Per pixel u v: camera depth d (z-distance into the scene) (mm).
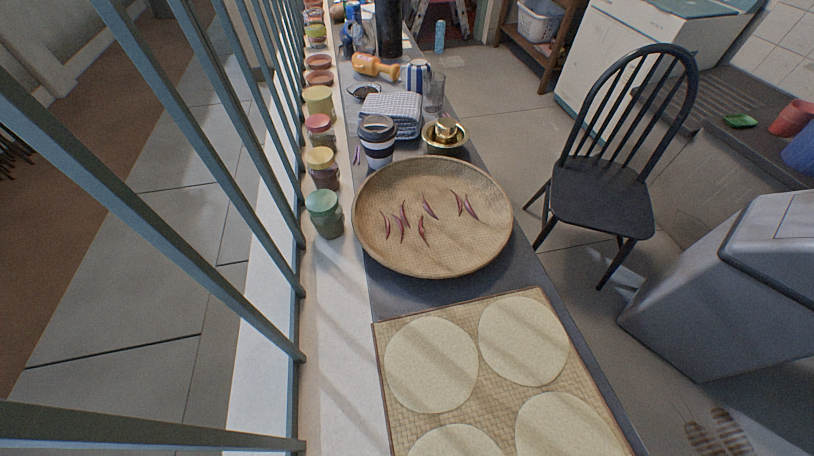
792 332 896
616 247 1685
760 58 1621
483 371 464
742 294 943
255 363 479
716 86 1660
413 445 407
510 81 2881
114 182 168
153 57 222
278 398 448
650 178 1780
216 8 381
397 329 506
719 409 1197
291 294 517
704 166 1489
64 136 143
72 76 3287
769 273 862
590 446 403
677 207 1653
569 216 1243
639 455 402
